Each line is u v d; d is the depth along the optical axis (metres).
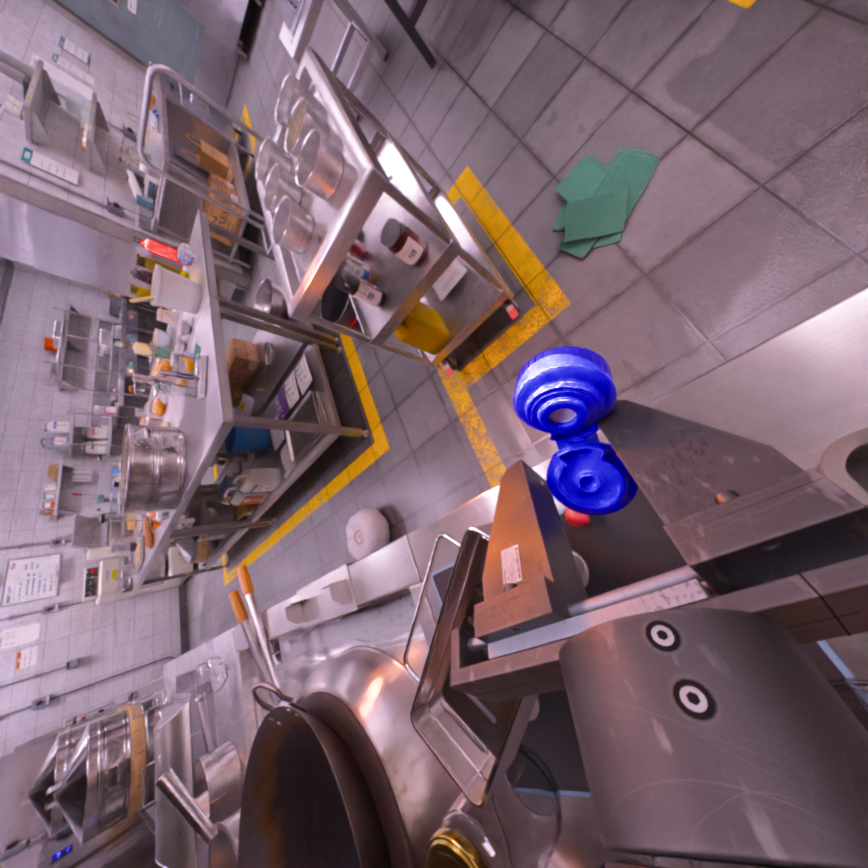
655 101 1.002
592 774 0.069
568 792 0.339
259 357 2.672
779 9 0.824
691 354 0.908
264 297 2.410
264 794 0.616
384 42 2.047
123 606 4.367
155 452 1.644
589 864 0.325
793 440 0.246
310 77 0.959
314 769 0.613
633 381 1.002
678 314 0.933
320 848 0.578
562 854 0.342
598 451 0.149
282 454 2.234
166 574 4.394
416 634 0.610
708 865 0.266
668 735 0.059
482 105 1.473
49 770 1.889
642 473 0.111
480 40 1.502
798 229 0.781
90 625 4.084
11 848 2.700
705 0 0.930
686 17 0.959
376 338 1.102
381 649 0.627
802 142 0.784
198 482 1.671
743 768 0.052
